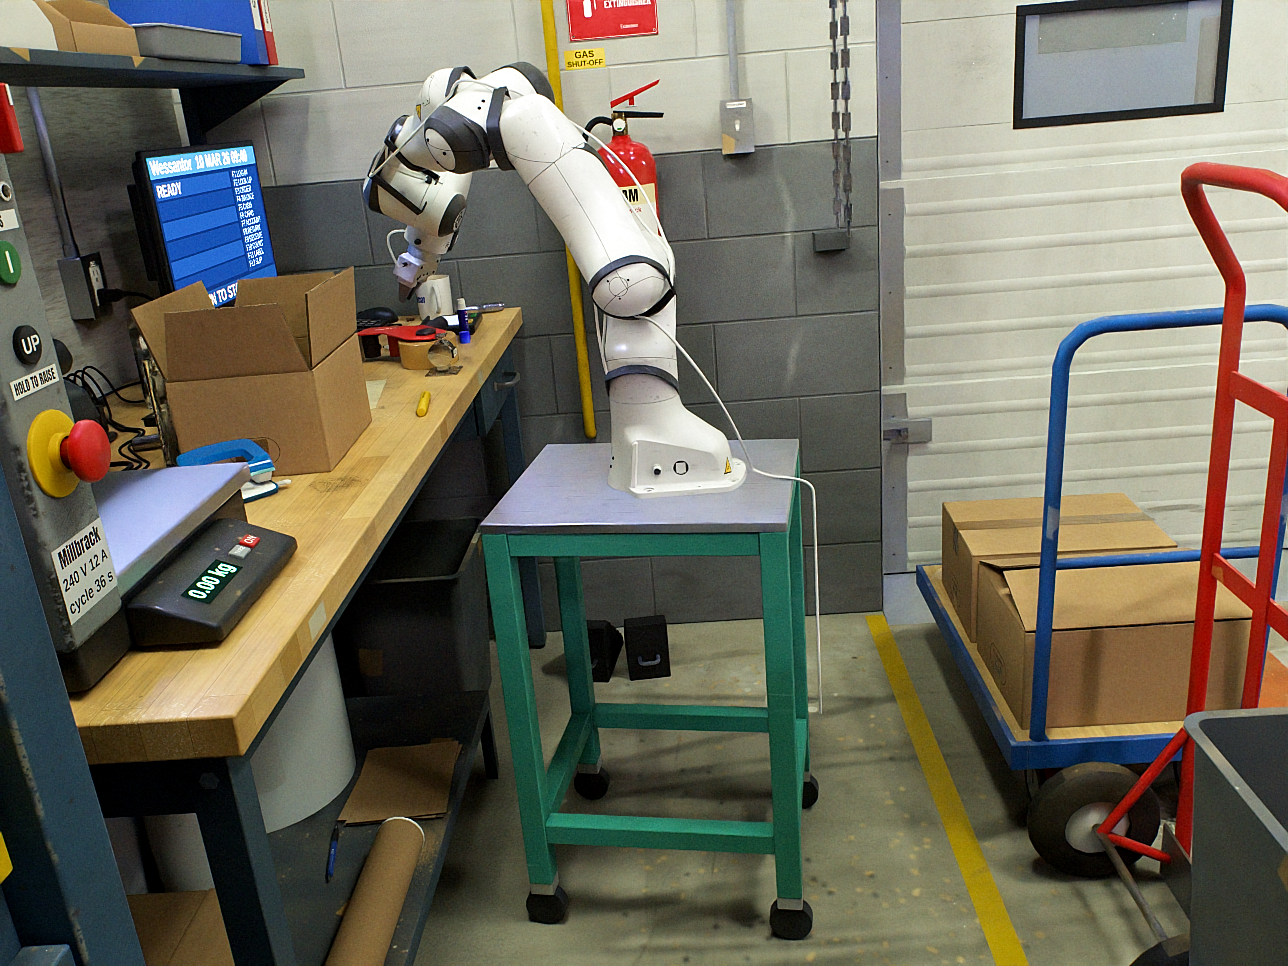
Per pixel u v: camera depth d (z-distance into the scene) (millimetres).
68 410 708
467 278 2612
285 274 2619
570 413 2716
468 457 2761
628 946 1812
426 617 2312
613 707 2132
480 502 2800
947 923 1802
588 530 1601
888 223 2775
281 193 2556
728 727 2078
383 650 2346
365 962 1462
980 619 2176
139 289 2281
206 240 2143
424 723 2149
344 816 1868
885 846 1995
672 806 2159
